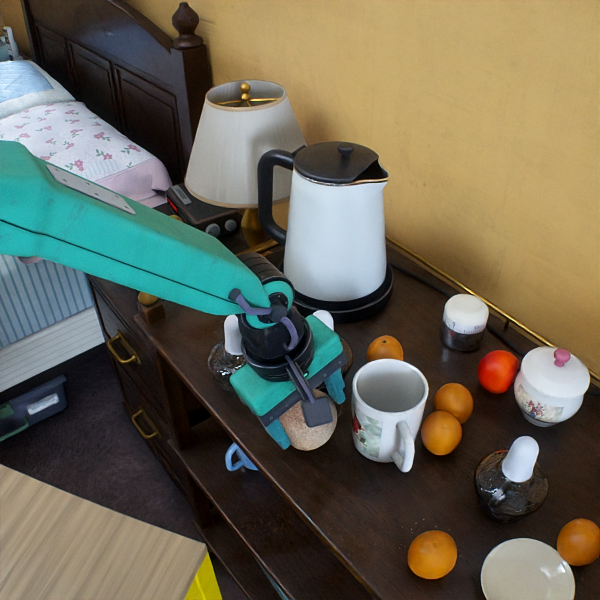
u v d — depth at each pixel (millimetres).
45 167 367
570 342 843
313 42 1026
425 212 988
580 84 660
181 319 896
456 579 581
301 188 796
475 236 917
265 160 864
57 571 565
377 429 649
